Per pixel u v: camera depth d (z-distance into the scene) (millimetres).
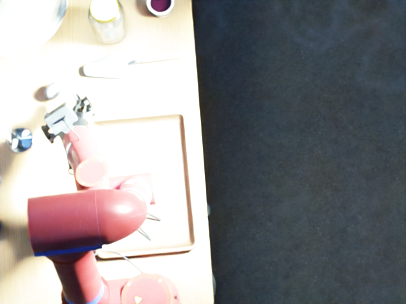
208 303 2755
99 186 2579
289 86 3803
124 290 2551
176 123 2836
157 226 2787
